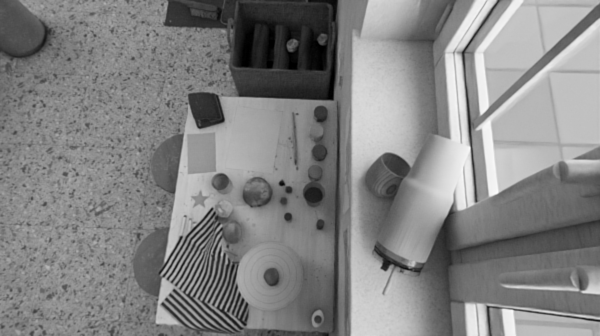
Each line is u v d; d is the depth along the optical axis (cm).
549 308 39.9
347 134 107.2
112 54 203.5
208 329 116.6
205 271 119.8
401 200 64.6
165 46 204.7
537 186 34.7
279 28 184.8
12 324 163.7
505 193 39.9
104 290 167.3
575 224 38.5
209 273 119.4
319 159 129.5
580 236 38.8
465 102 71.5
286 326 115.7
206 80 198.2
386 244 65.3
